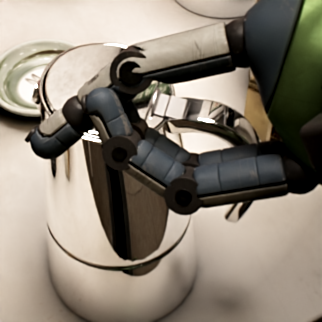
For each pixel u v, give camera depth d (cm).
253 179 36.7
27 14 84.6
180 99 50.3
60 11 84.5
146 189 50.7
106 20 82.9
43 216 66.3
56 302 60.7
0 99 72.9
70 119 39.4
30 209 66.9
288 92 35.1
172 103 50.0
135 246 53.4
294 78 34.9
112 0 85.0
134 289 56.1
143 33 81.0
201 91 74.7
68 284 58.1
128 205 51.0
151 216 52.2
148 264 54.9
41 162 70.4
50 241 57.9
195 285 60.7
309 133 30.4
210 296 60.0
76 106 39.3
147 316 58.2
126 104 39.3
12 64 77.4
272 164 36.7
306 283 60.0
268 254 62.0
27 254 63.9
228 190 37.1
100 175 49.5
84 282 56.6
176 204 37.8
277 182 36.5
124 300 56.7
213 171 37.5
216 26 37.5
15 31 82.9
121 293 56.2
